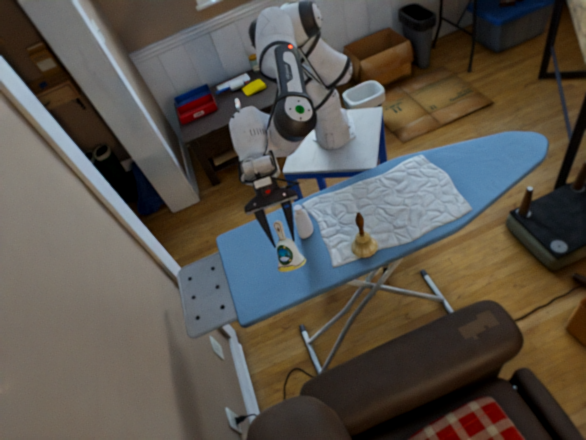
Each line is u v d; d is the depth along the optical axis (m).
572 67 2.775
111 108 2.234
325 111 1.547
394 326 1.944
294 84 0.916
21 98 0.969
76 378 0.748
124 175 3.155
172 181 2.704
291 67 0.937
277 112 0.886
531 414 1.196
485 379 1.427
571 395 1.571
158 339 1.191
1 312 0.638
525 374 1.291
